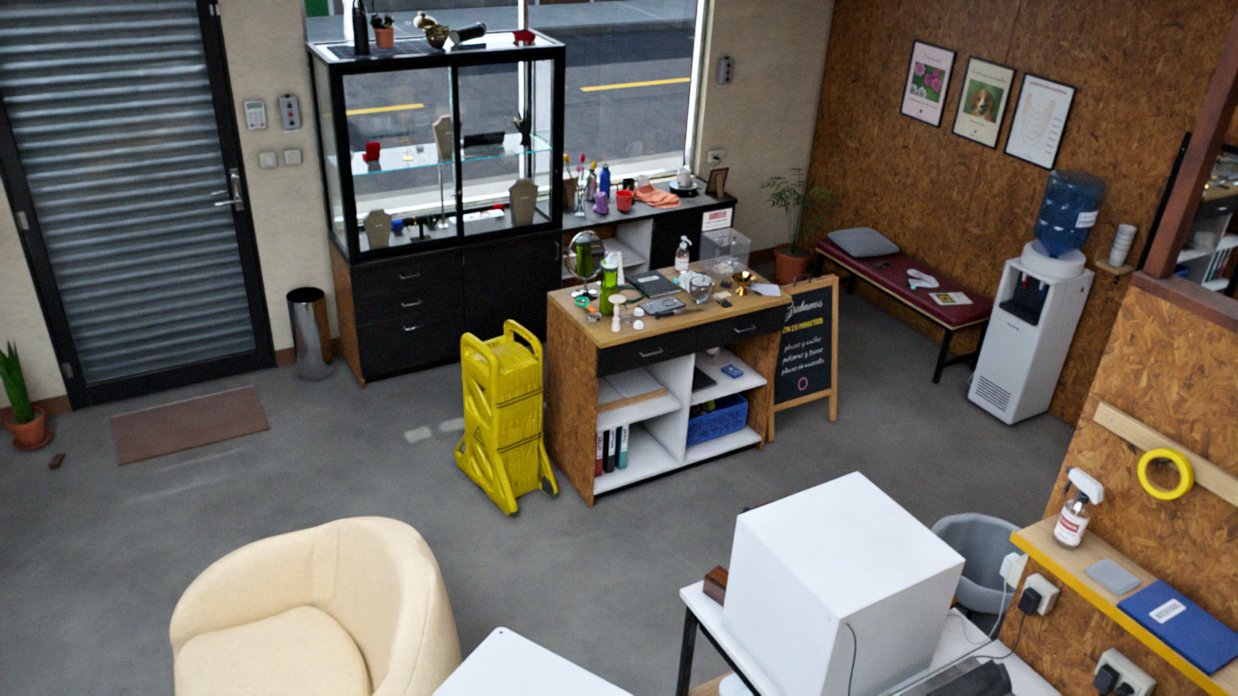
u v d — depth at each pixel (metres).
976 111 5.076
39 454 4.311
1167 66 4.113
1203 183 1.821
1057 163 4.712
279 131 4.493
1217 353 1.824
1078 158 4.602
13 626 3.418
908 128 5.538
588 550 3.952
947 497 4.392
